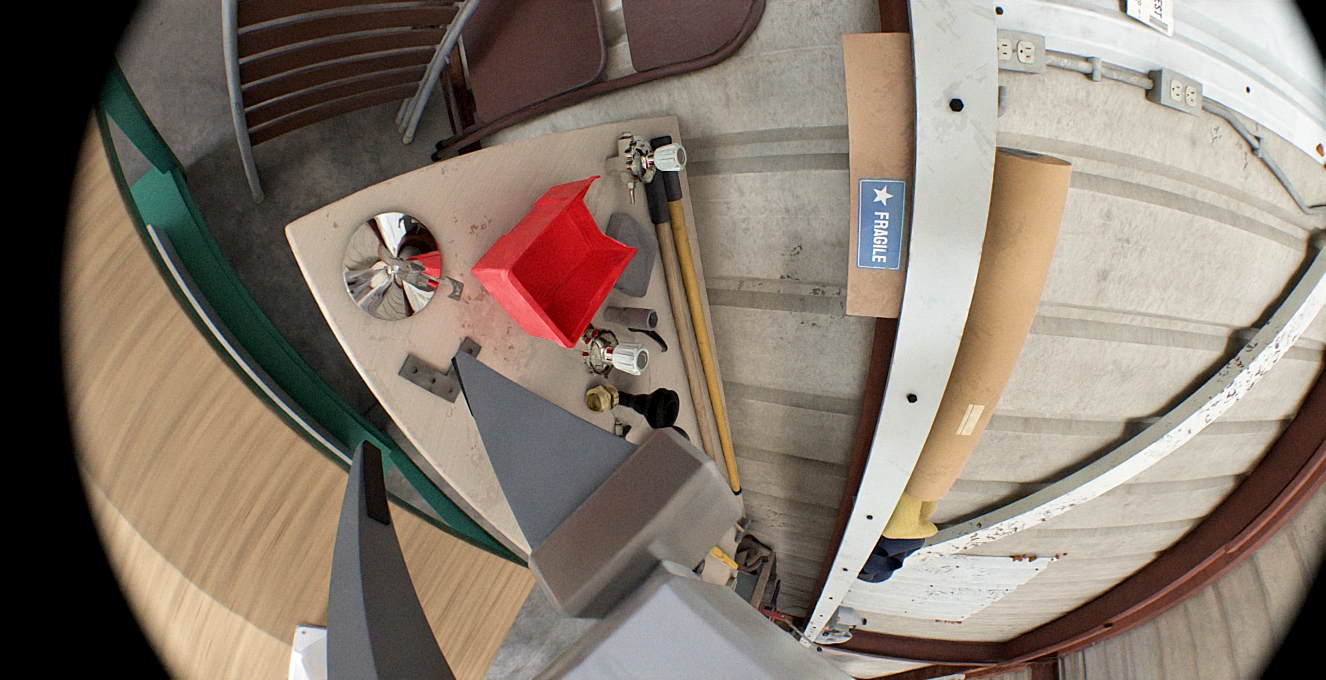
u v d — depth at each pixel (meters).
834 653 3.083
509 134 0.787
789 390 0.926
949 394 0.375
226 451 0.090
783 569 1.636
